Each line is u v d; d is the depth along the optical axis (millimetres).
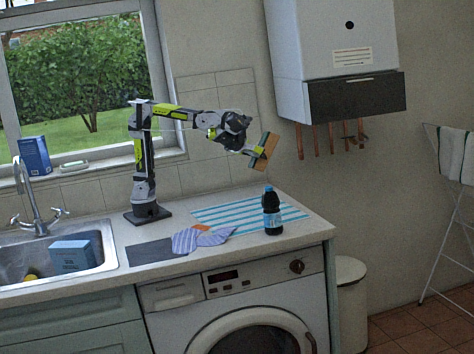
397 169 2278
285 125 2053
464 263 2588
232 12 1858
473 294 2518
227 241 1522
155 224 1739
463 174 1954
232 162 2021
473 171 1916
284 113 1942
